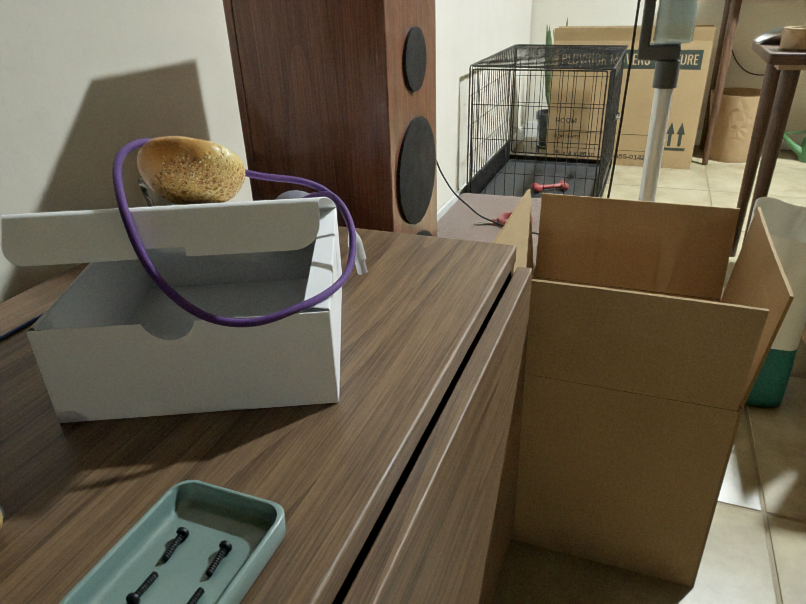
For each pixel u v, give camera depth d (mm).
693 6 2912
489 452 608
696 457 796
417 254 691
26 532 351
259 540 336
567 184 2510
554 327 773
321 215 589
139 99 825
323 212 597
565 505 910
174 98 885
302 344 425
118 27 777
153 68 840
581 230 1041
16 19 653
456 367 514
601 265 1050
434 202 983
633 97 2729
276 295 609
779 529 981
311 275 468
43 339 408
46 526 355
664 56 1137
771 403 1236
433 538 436
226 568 320
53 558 335
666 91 1163
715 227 964
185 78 900
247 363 429
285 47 770
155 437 422
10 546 343
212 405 443
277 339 422
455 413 476
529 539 967
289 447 409
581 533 923
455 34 2050
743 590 886
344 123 787
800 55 1395
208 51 938
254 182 878
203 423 434
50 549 340
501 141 2784
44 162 707
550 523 936
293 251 627
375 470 387
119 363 421
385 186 806
